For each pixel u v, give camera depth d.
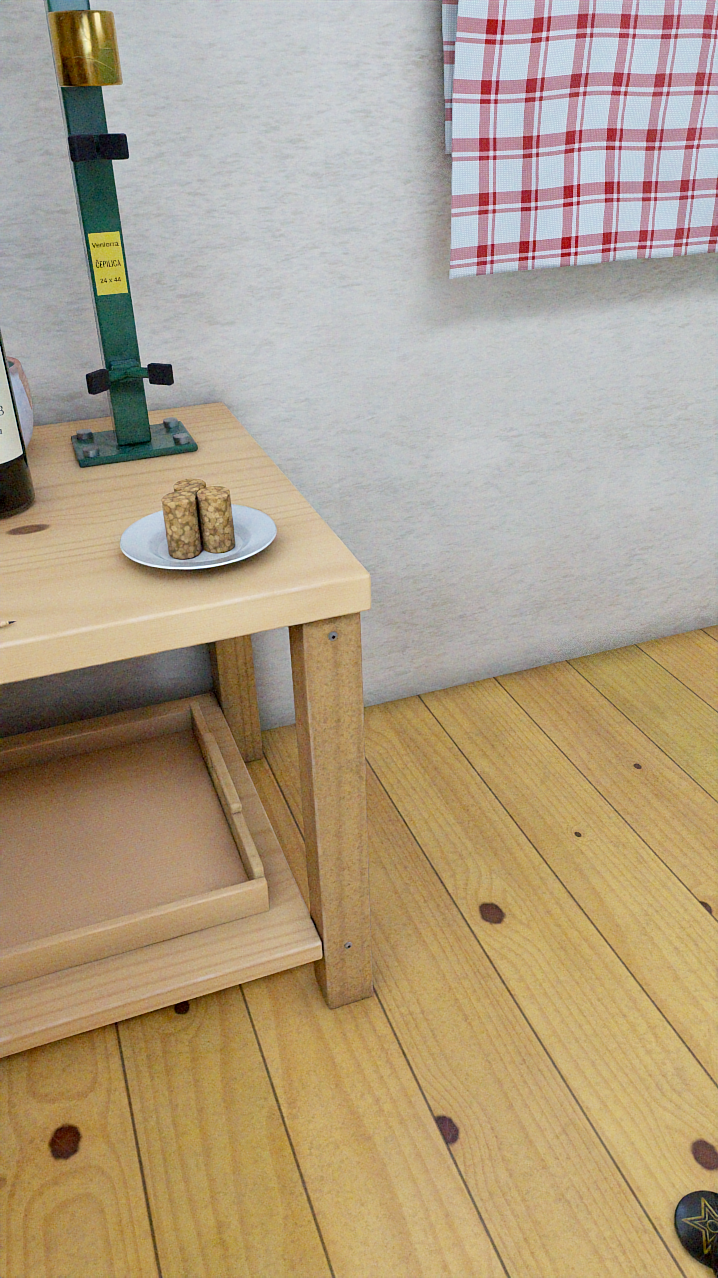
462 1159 0.775
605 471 1.289
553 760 1.218
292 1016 0.898
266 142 0.959
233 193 0.970
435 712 1.316
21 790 1.038
